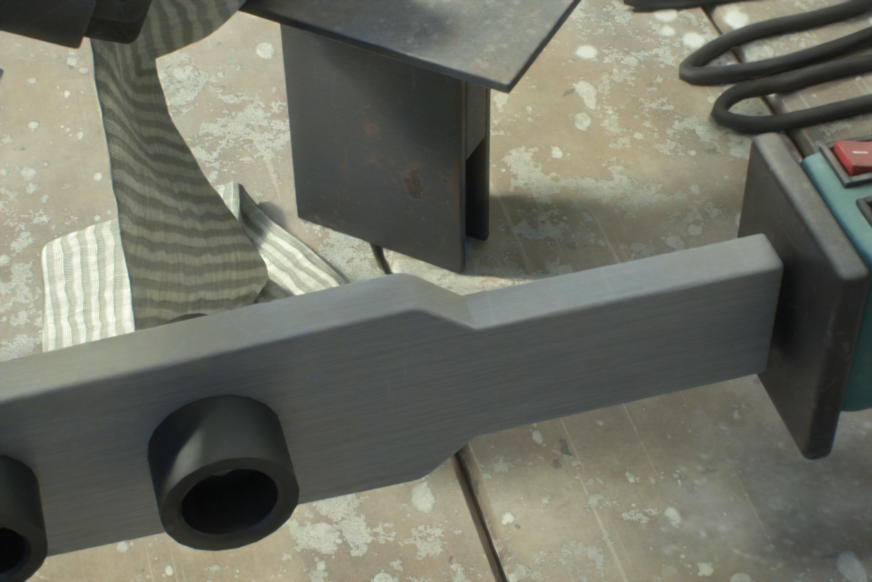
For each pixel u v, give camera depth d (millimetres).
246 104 716
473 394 465
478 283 640
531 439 587
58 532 457
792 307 473
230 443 428
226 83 726
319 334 434
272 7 533
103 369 426
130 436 440
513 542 556
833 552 552
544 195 674
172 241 553
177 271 556
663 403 597
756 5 759
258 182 682
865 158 468
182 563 552
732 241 470
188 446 429
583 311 454
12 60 739
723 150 691
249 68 733
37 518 427
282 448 438
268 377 439
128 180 520
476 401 467
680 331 470
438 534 559
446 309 445
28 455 435
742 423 590
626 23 752
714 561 550
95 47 499
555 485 572
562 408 479
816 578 545
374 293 440
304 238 658
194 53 741
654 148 693
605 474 575
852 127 700
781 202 466
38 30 415
